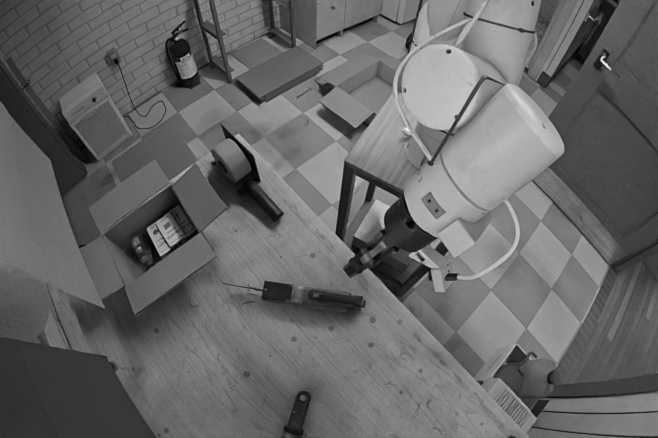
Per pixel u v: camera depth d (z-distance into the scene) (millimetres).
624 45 882
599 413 787
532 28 336
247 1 2139
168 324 666
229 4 2061
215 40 2240
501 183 316
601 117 1218
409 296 1589
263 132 2033
